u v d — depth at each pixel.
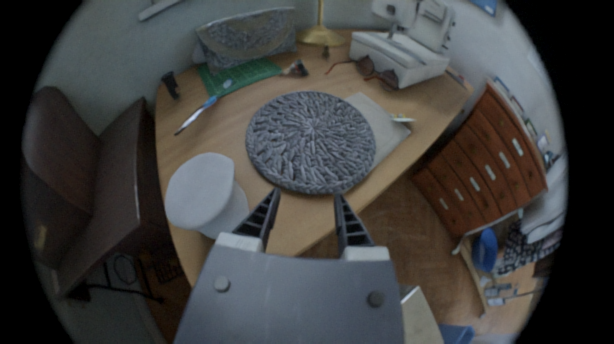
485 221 0.508
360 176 0.210
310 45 0.428
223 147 0.249
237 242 0.083
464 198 0.630
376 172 0.224
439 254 0.777
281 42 0.351
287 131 0.243
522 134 0.190
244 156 0.240
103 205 0.181
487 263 0.556
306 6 0.425
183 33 0.312
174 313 0.647
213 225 0.139
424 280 0.717
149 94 0.388
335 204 0.121
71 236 0.123
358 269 0.055
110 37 0.143
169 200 0.131
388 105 0.293
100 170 0.219
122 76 0.270
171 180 0.140
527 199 0.207
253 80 0.329
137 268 0.751
